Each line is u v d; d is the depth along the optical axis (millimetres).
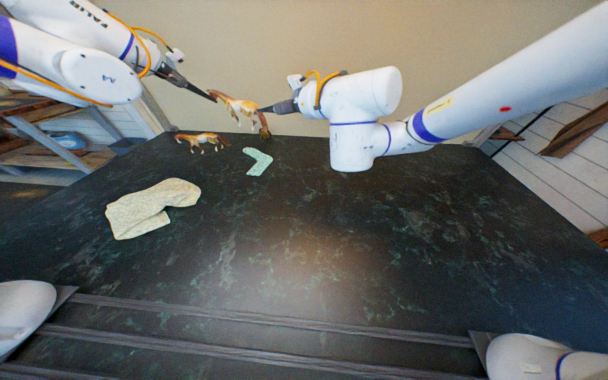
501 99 242
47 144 1491
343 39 761
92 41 366
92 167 1761
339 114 377
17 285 405
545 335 409
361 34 743
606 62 169
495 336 388
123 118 1823
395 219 660
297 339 398
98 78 303
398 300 459
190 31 787
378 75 312
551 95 212
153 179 819
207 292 467
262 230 616
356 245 577
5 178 1918
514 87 225
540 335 409
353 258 543
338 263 531
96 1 735
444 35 722
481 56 766
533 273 516
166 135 1164
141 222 609
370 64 825
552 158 1138
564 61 185
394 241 590
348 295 466
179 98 1048
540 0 626
